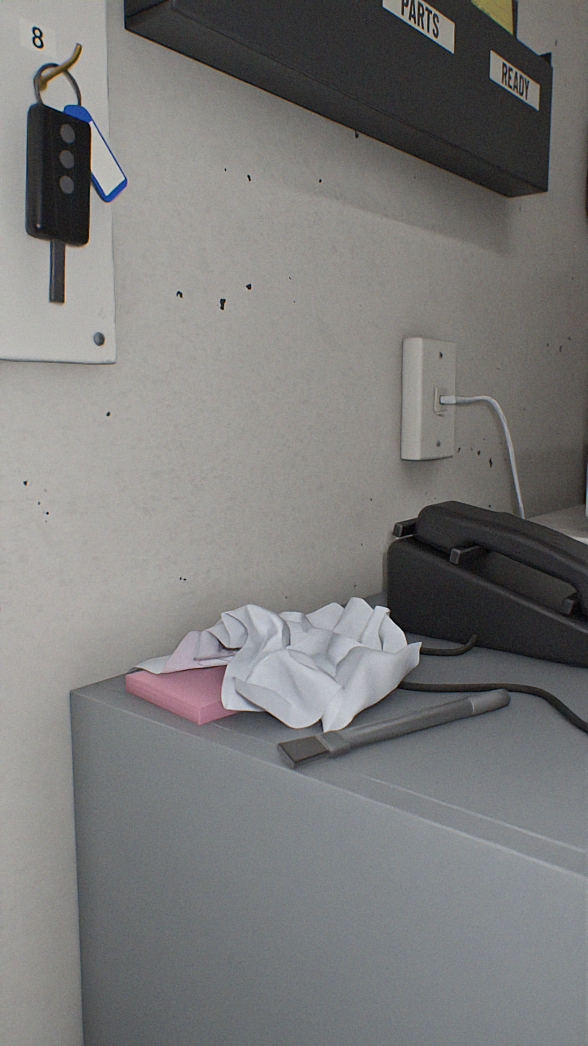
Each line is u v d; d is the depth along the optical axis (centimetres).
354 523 73.9
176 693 47.8
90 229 47.7
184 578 58.3
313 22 56.4
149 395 54.3
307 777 39.4
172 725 45.6
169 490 56.4
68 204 43.8
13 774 48.9
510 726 45.5
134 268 52.4
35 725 49.8
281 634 47.5
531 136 83.7
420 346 76.0
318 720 46.4
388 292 74.7
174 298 55.2
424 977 36.3
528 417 100.6
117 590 53.7
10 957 49.9
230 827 43.2
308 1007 41.1
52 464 49.0
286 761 40.5
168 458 56.1
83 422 50.5
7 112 43.1
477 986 34.6
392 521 78.8
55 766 51.2
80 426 50.3
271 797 41.0
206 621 60.4
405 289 76.8
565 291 105.8
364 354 72.7
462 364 86.6
